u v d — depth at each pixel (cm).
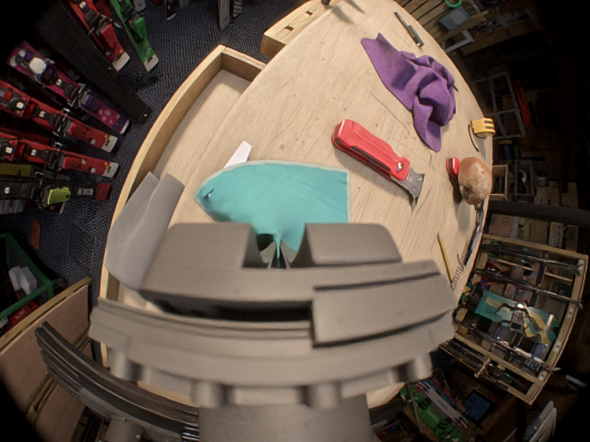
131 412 10.6
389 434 213.8
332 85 19.0
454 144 28.8
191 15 62.4
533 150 186.3
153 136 15.6
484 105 135.8
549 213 48.2
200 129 20.6
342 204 21.1
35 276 34.1
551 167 137.9
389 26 20.6
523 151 219.8
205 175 16.4
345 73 19.3
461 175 25.3
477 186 22.9
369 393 31.7
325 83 18.7
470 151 32.0
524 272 131.5
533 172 135.0
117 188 73.2
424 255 28.1
